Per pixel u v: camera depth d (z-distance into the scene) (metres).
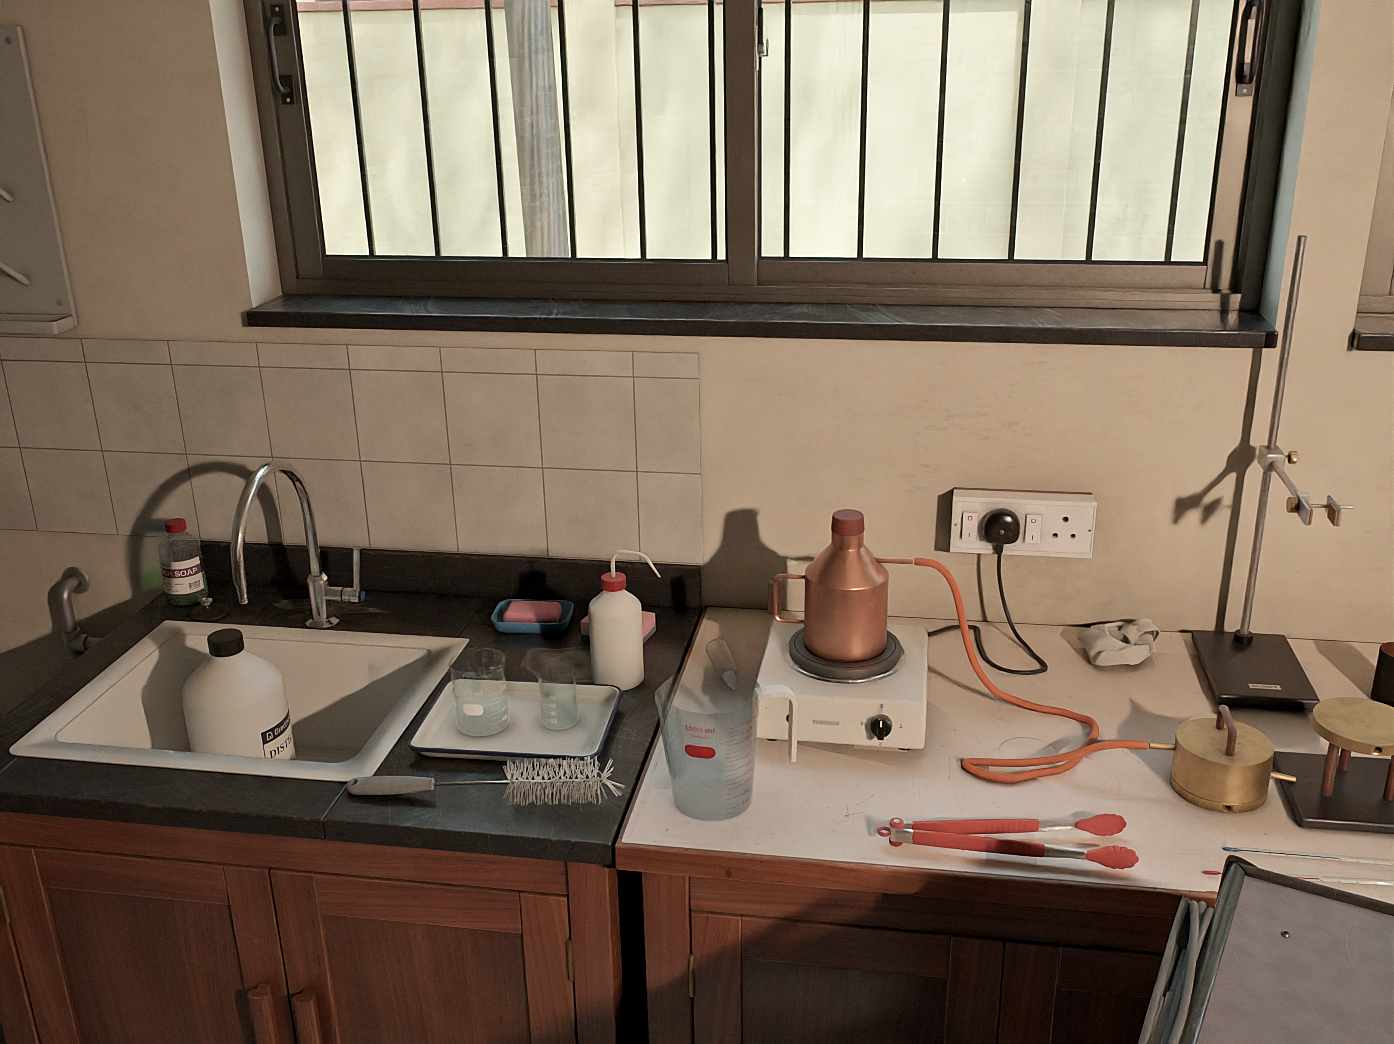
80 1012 1.821
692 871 1.523
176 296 2.085
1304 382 1.846
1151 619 2.009
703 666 1.929
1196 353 1.857
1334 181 1.747
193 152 1.995
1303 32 1.752
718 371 1.982
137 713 1.966
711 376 1.986
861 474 2.003
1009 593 2.032
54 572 2.314
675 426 2.017
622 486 2.068
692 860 1.518
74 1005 1.818
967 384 1.926
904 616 2.076
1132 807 1.578
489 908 1.628
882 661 1.745
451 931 1.660
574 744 1.731
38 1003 1.818
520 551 2.139
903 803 1.595
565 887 1.600
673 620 2.072
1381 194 1.841
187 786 1.659
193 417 2.150
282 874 1.663
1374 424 1.851
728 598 2.115
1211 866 1.470
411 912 1.651
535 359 2.016
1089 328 1.845
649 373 1.994
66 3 1.945
